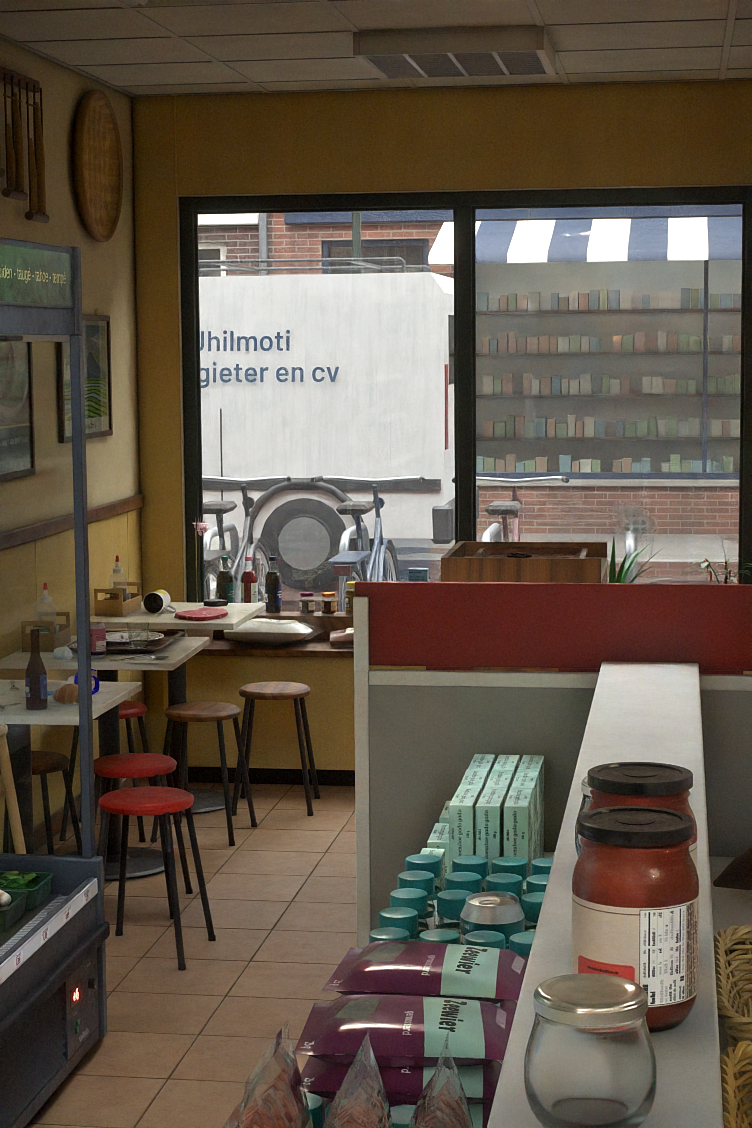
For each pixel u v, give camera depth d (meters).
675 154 7.998
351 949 1.935
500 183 8.111
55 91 7.298
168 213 8.323
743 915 2.439
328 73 7.678
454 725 2.773
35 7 6.128
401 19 6.412
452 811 2.413
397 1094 1.650
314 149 8.205
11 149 6.636
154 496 8.463
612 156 8.035
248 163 8.251
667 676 2.600
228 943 5.990
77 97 7.563
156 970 5.737
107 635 6.992
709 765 2.728
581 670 2.752
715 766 2.726
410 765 2.788
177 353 8.382
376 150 8.169
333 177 8.206
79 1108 4.703
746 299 8.042
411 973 1.814
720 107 7.953
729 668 2.720
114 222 7.929
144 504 8.473
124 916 6.284
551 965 1.397
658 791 1.374
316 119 8.190
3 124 6.742
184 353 8.402
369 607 2.784
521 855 2.406
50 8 6.149
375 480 10.534
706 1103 1.141
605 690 2.499
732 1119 1.606
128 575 8.304
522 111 8.067
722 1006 1.878
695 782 1.973
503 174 8.105
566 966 1.394
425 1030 1.660
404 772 2.791
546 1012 1.085
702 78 7.913
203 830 7.391
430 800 2.790
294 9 6.209
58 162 7.340
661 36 6.817
